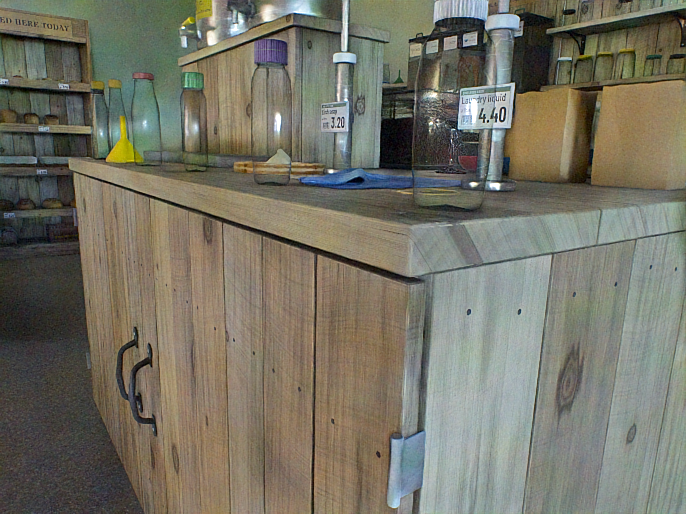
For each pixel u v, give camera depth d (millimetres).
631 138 740
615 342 527
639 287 536
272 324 513
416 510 390
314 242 415
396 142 1280
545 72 2949
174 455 897
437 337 359
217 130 1465
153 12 4699
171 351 841
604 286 490
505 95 583
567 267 444
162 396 923
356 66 1170
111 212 1123
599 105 994
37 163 4376
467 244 353
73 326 2632
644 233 509
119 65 4618
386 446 378
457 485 409
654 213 513
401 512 379
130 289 1049
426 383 365
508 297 400
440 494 397
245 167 892
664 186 715
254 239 528
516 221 380
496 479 442
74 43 4366
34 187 4397
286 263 475
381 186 619
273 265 498
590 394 517
